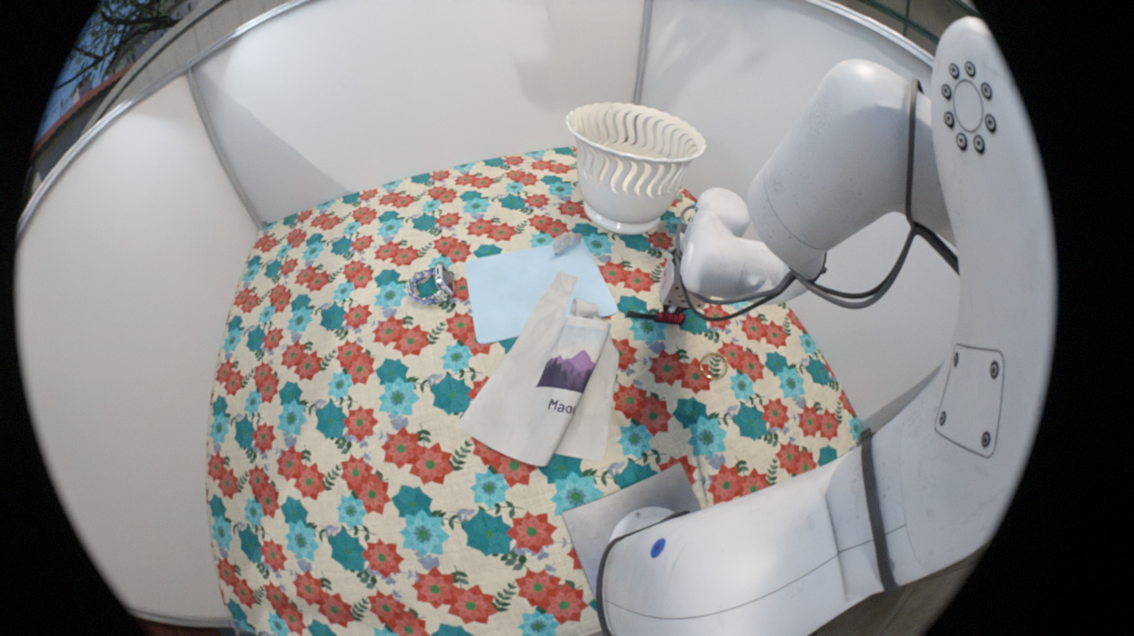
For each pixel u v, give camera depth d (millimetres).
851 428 431
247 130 639
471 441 492
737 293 325
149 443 238
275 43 502
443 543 381
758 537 76
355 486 427
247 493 374
